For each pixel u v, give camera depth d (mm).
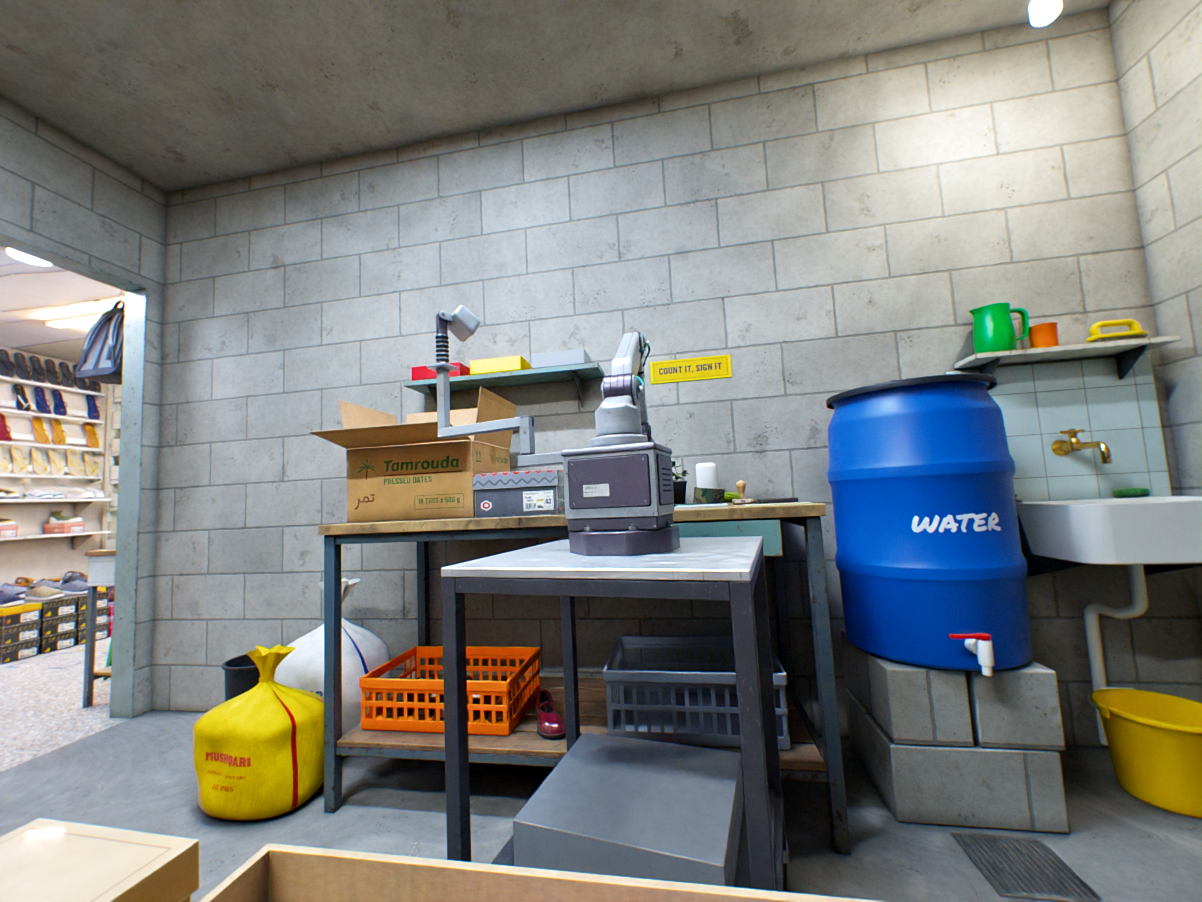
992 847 1202
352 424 1732
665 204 2051
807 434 1874
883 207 1887
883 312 1857
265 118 2116
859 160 1917
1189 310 1576
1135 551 1313
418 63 1889
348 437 1547
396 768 1708
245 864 400
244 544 2308
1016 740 1275
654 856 807
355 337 2282
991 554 1297
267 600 2261
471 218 2217
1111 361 1698
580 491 990
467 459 1578
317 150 2318
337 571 1549
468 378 1974
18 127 1988
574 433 2048
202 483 2380
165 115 2075
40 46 1749
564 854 863
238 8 1651
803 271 1924
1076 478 1690
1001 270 1792
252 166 2404
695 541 1145
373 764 1742
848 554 1516
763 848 667
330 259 2342
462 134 2260
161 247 2522
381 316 2265
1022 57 1835
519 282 2148
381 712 1660
